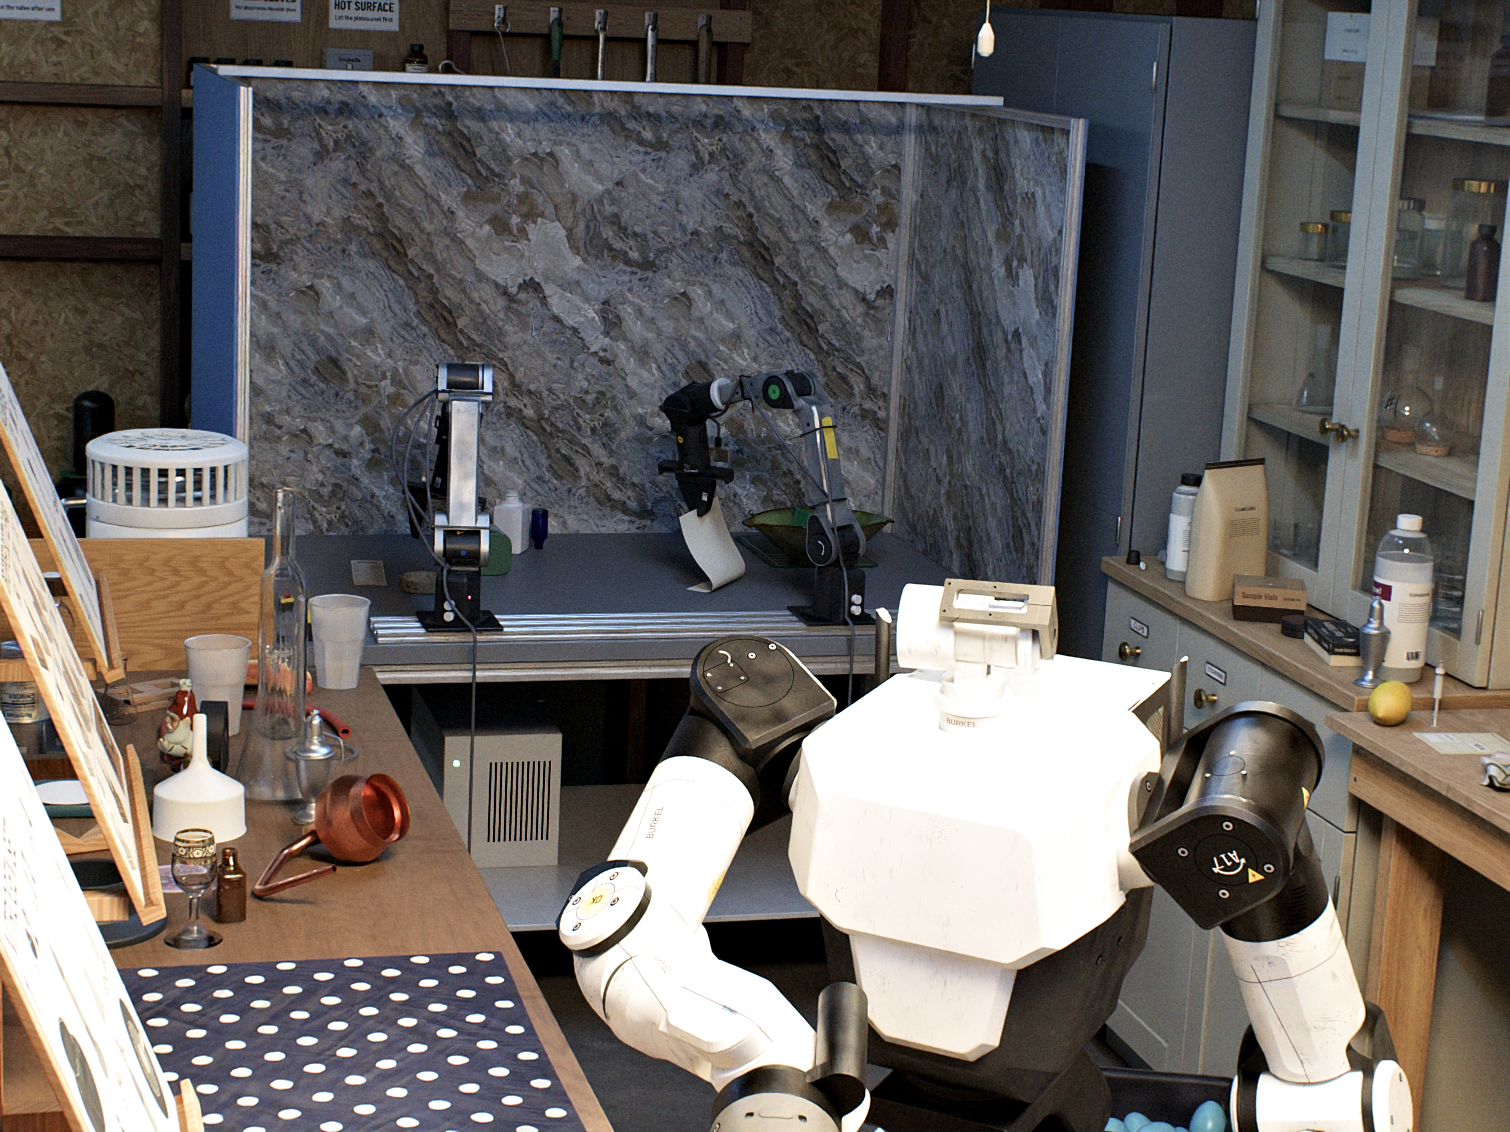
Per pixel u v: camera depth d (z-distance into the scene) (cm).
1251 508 443.0
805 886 217.7
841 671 472.4
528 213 529.6
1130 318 471.0
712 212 539.6
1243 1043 220.8
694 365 545.4
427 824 312.5
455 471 451.8
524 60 595.6
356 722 353.1
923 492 543.0
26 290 578.2
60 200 576.0
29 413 583.8
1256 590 427.3
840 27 612.8
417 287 526.9
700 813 216.3
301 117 513.9
